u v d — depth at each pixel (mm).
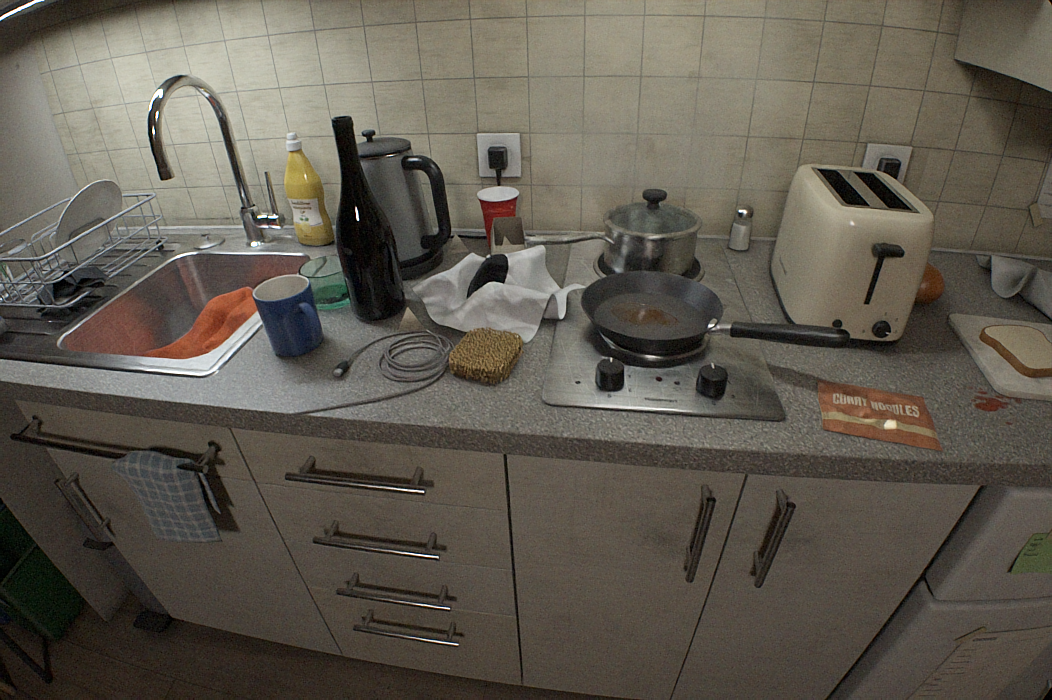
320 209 1060
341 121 691
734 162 979
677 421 625
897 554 690
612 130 981
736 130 946
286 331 736
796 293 755
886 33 813
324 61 983
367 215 752
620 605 845
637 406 640
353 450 729
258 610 1072
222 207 1195
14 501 1063
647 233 843
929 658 780
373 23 934
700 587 788
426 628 988
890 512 647
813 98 893
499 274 834
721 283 891
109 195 1045
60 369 758
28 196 1268
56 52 1027
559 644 946
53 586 1254
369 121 1038
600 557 780
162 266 1060
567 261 997
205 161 1135
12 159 1210
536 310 781
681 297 824
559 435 613
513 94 972
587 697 1181
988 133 863
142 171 1170
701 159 985
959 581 663
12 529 1300
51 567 1251
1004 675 798
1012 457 544
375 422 645
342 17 934
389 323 833
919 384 661
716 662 912
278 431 683
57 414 809
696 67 899
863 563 709
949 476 560
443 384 699
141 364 757
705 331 697
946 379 666
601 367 664
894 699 871
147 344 1023
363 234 755
